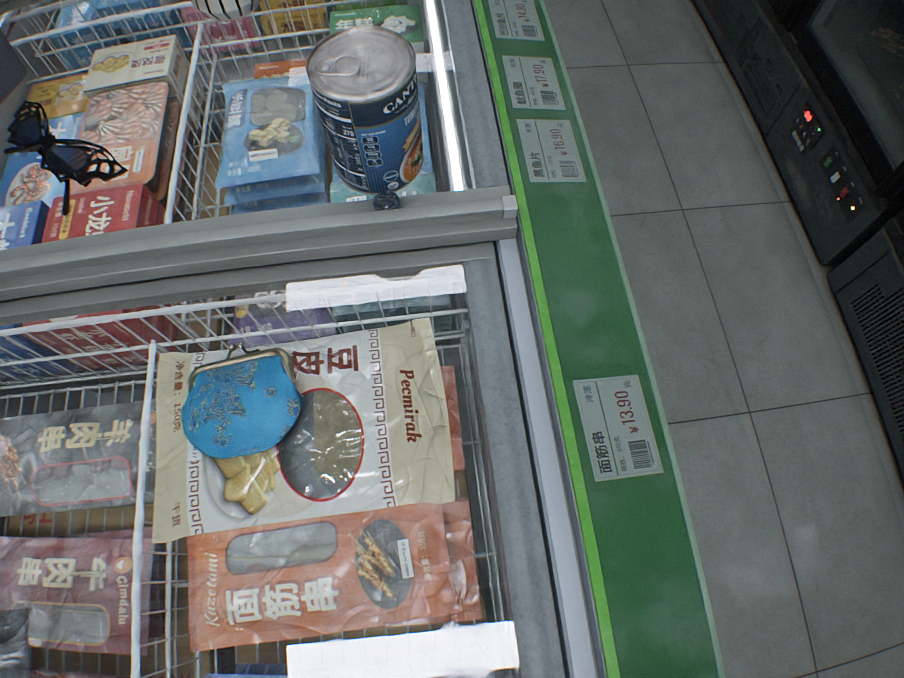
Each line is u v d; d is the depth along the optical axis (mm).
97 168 495
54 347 647
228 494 392
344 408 416
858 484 1185
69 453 590
